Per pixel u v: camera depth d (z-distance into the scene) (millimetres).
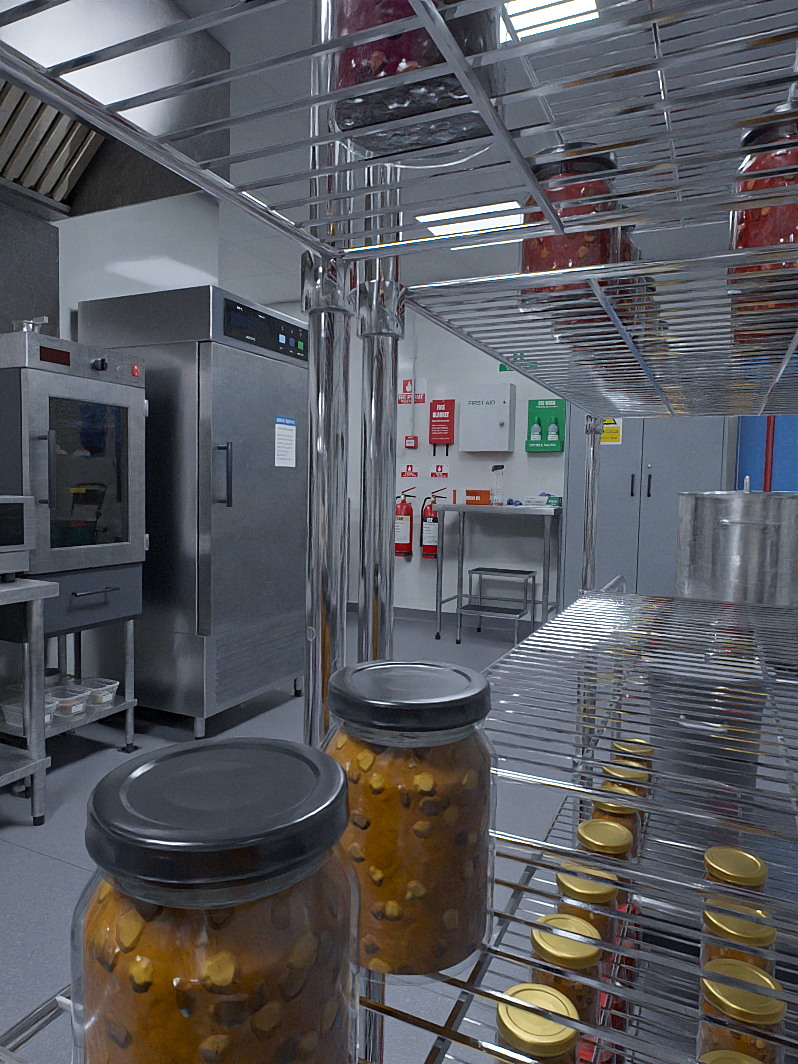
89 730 2815
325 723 412
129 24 1942
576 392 961
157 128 2053
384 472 464
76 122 2420
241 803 171
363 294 456
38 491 2159
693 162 277
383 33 201
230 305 2610
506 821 2122
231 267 4691
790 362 705
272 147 275
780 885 1473
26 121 2321
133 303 2674
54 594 2005
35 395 2135
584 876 334
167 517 2656
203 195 3496
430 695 262
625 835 849
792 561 1389
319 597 407
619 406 1098
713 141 895
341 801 175
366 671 294
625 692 3495
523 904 1702
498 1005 566
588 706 594
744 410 1130
